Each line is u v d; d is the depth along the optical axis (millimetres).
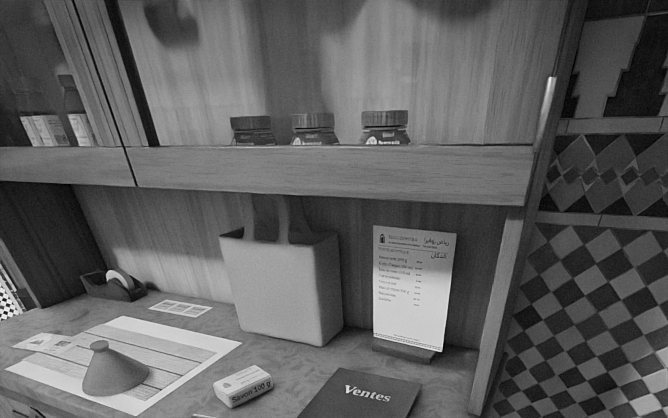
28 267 896
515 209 394
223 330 818
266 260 679
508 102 332
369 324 793
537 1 291
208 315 883
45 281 934
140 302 959
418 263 613
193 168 504
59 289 965
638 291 569
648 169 488
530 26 300
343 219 686
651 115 460
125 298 953
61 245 945
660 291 557
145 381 663
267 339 779
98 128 532
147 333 818
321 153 423
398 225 650
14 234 858
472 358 695
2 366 726
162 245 917
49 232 916
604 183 514
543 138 333
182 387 650
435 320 655
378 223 663
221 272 886
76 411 632
